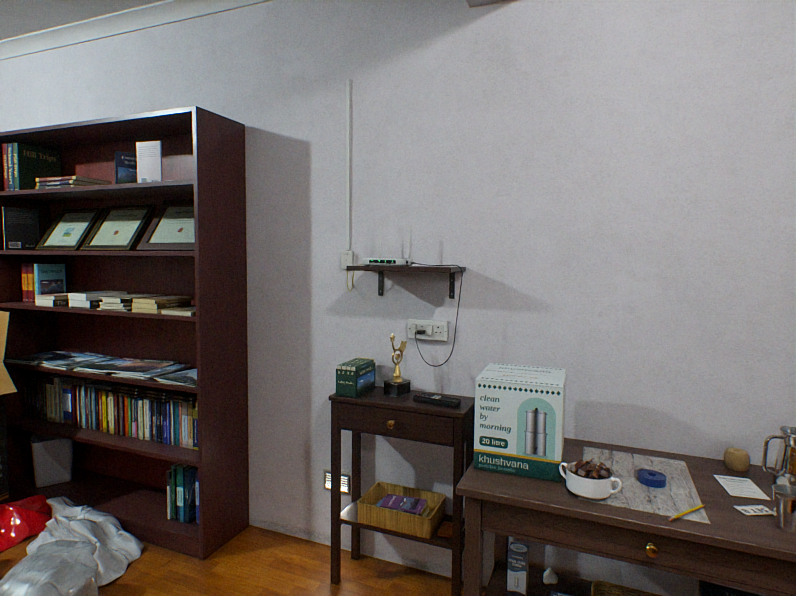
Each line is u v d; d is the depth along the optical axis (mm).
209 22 2571
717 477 1645
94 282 2985
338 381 2131
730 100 1736
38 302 2734
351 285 2347
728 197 1754
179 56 2660
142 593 2123
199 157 2237
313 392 2464
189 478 2490
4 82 3220
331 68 2319
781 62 1676
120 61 2825
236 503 2552
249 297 2579
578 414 1990
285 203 2461
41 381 2906
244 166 2516
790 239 1694
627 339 1905
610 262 1911
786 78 1673
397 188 2229
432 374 2217
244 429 2588
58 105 3042
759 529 1333
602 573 1991
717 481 1618
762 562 1284
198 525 2477
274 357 2541
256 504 2642
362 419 2084
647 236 1858
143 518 2540
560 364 2004
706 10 1747
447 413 1932
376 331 2311
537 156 1991
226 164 2396
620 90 1864
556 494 1512
